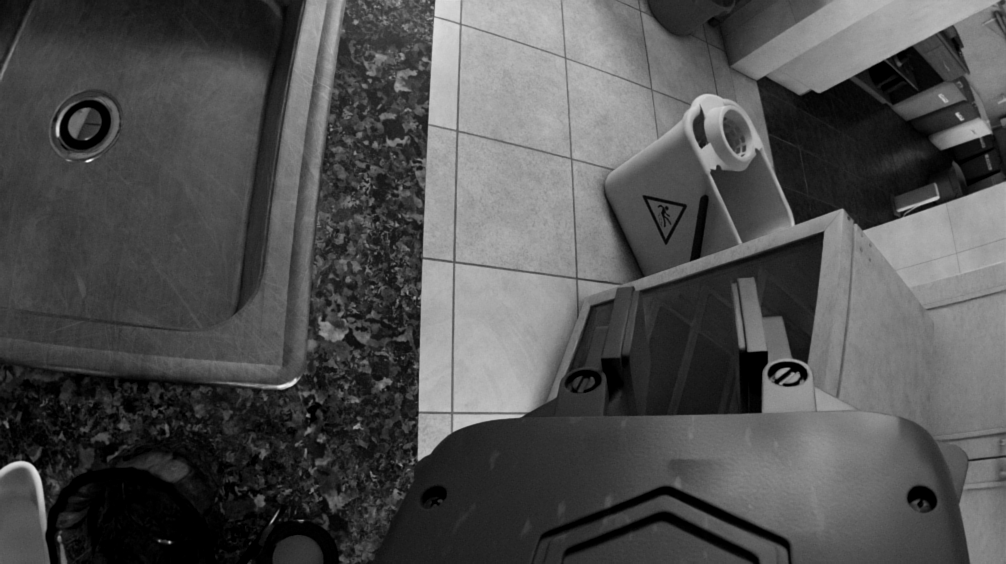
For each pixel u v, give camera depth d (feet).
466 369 4.721
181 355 1.171
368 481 1.311
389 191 1.507
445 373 4.626
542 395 5.000
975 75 10.371
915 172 10.780
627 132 6.269
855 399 2.661
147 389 1.125
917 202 9.048
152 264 1.664
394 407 1.384
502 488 0.306
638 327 0.522
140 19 1.778
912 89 9.901
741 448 0.283
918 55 9.666
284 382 1.263
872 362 2.825
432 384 4.553
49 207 1.522
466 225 5.027
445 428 4.519
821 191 8.140
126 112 1.705
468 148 5.220
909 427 0.255
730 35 7.664
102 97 1.665
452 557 0.272
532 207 5.406
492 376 4.817
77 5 1.653
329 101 1.473
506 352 4.931
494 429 0.355
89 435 1.038
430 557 0.276
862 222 8.664
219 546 1.117
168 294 1.670
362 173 1.482
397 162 1.537
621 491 0.280
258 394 1.240
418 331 1.458
